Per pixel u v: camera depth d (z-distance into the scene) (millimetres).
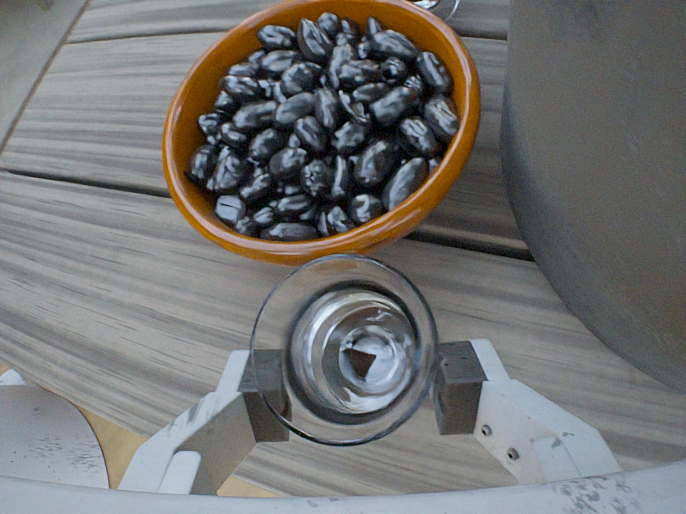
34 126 237
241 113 135
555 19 63
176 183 134
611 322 107
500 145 152
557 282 128
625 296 89
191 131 153
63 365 175
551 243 115
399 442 134
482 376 83
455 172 113
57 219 204
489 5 184
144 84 221
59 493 53
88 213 199
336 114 129
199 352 161
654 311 80
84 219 199
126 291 179
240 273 168
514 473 79
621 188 66
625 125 56
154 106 213
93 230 195
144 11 247
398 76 135
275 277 164
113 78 231
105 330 175
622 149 60
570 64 64
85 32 259
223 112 158
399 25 145
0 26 1944
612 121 59
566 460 60
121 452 233
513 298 140
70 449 219
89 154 214
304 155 128
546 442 64
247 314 162
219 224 126
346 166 128
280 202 128
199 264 174
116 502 52
